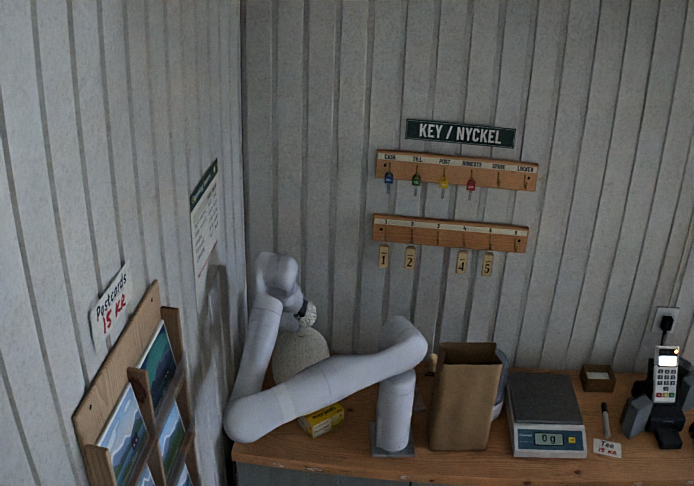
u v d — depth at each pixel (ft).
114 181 2.938
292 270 4.581
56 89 2.289
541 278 5.783
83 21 2.451
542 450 5.028
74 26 2.378
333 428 5.362
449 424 5.035
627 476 4.833
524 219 5.570
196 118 4.174
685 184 5.261
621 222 5.497
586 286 5.768
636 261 5.637
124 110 2.977
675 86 4.937
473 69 5.102
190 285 4.284
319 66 5.229
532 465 5.001
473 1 4.902
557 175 5.376
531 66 5.049
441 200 5.584
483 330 6.066
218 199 4.848
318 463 5.007
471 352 5.083
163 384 3.504
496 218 5.595
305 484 5.197
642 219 5.442
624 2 4.726
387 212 5.682
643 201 5.374
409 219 5.601
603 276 5.708
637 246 5.576
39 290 2.256
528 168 5.297
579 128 5.212
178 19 3.635
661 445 5.054
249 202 5.784
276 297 4.849
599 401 5.681
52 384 2.387
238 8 5.041
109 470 2.641
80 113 2.516
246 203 5.817
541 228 5.586
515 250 5.518
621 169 5.284
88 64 2.543
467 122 5.283
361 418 5.489
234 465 5.940
